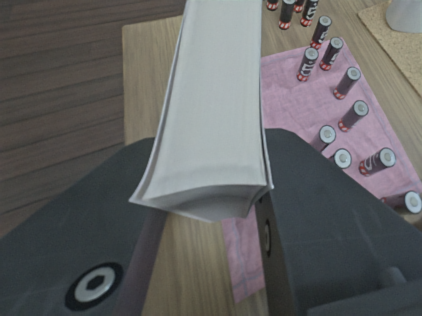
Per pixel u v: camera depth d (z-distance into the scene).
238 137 0.067
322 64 0.288
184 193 0.063
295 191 0.076
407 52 0.332
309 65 0.253
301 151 0.096
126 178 0.076
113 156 0.085
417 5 0.308
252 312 0.176
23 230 0.058
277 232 0.063
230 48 0.082
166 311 0.169
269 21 0.324
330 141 0.204
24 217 0.706
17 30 1.000
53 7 1.085
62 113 0.867
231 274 0.184
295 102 0.268
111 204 0.067
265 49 0.299
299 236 0.062
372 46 0.332
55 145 0.812
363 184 0.235
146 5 1.178
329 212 0.070
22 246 0.055
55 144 0.814
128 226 0.061
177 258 0.184
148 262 0.069
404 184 0.241
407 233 0.065
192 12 0.087
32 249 0.054
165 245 0.187
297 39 0.316
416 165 0.255
